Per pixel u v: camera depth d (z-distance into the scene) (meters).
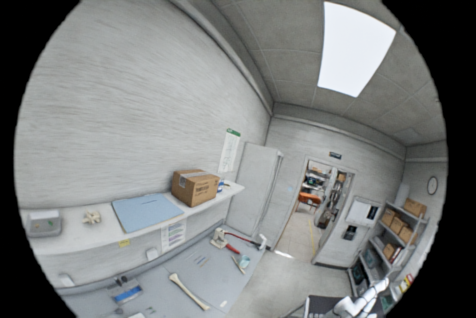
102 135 0.330
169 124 0.626
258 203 1.478
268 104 2.034
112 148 0.385
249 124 1.539
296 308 0.619
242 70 1.021
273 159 1.401
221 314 0.413
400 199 0.668
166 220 0.459
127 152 0.456
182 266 0.774
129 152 0.465
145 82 0.426
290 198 2.142
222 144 1.139
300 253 2.167
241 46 0.923
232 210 1.645
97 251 0.291
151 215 0.442
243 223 1.566
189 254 0.935
